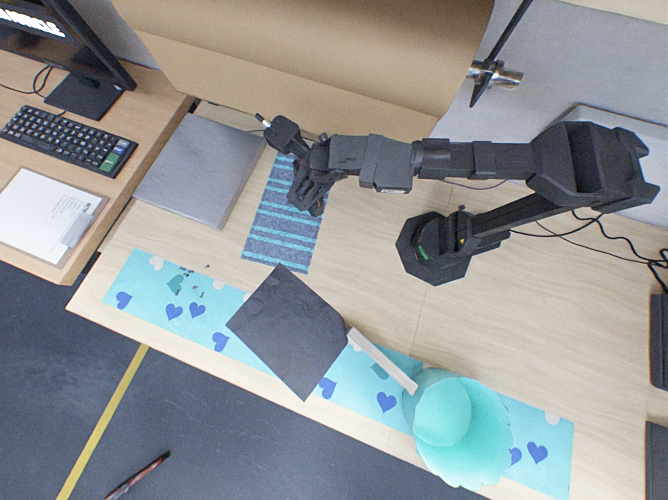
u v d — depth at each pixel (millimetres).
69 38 609
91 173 767
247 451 1296
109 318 660
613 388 604
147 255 709
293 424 1330
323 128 538
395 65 357
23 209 729
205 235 726
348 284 682
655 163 570
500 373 615
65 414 1351
